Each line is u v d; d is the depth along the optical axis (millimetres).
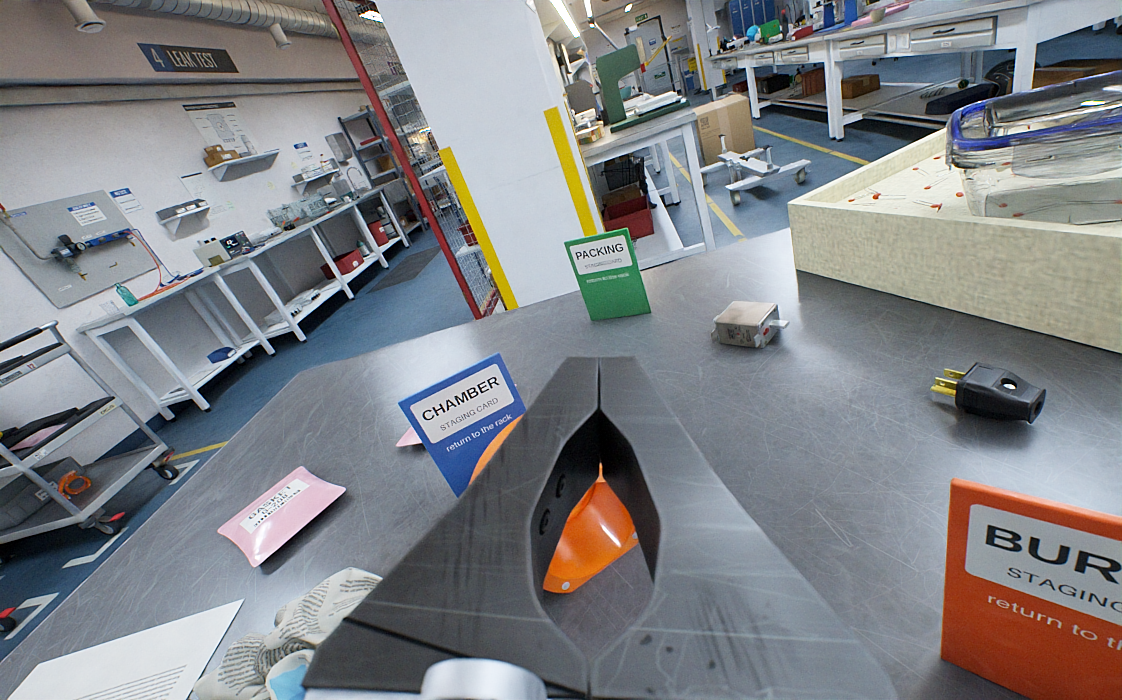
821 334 483
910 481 315
